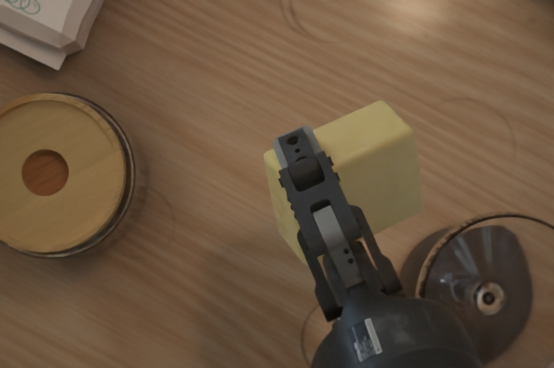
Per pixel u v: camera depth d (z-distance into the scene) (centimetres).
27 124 76.1
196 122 87.0
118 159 75.6
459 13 87.6
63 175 76.9
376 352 56.3
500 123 86.9
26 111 76.2
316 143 66.0
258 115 87.0
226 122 87.0
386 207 69.3
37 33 83.2
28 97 76.0
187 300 85.8
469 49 87.4
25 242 75.4
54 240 75.4
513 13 87.6
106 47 87.5
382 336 56.8
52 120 76.1
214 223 86.3
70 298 85.9
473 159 86.6
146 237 86.2
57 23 82.7
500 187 86.5
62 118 76.1
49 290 85.9
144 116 87.0
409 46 87.4
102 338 85.6
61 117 76.1
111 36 87.6
